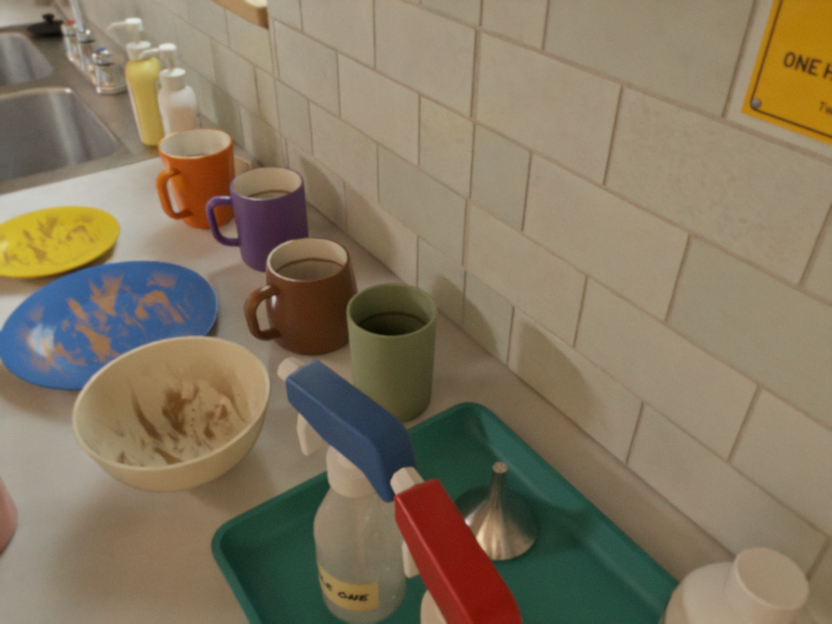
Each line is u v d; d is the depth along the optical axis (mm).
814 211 387
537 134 545
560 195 547
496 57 553
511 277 635
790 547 481
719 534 532
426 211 715
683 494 549
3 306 768
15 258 830
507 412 646
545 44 508
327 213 913
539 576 513
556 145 532
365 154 778
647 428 557
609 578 513
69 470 590
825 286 397
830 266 391
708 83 413
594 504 566
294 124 903
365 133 765
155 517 553
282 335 697
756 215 417
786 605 302
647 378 538
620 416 579
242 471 590
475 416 617
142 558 525
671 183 458
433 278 749
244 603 470
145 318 742
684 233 464
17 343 693
